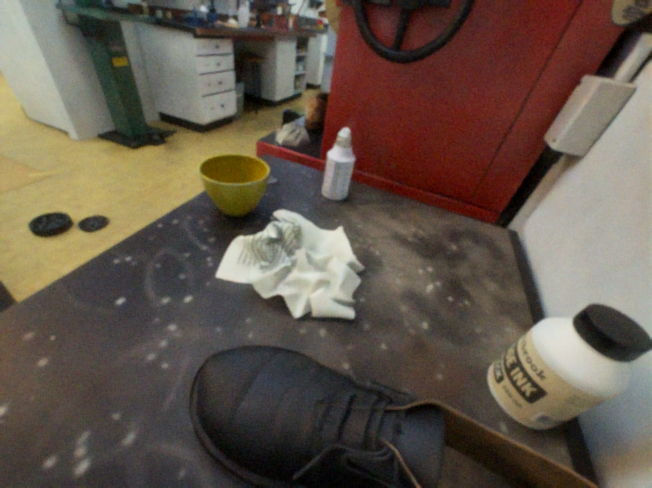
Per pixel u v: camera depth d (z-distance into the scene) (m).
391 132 0.580
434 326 0.323
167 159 2.286
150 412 0.218
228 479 0.195
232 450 0.186
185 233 0.384
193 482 0.191
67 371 0.232
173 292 0.307
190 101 2.630
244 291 0.322
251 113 3.540
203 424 0.199
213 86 2.646
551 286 0.396
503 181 0.556
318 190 0.531
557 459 0.234
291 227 0.353
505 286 0.396
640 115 0.346
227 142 2.729
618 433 0.241
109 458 0.194
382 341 0.298
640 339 0.190
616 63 0.433
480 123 0.514
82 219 1.573
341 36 0.516
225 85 2.791
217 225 0.407
